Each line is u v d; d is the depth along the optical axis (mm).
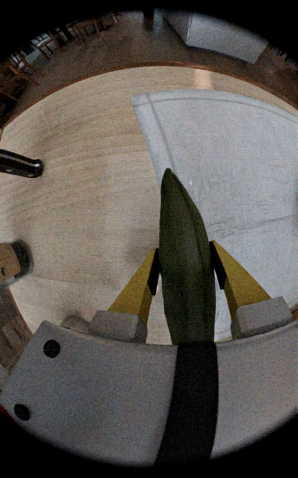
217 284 134
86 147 115
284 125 84
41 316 170
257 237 121
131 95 99
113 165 118
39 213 132
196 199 119
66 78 602
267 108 82
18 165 81
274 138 94
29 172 102
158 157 114
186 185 117
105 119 107
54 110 103
